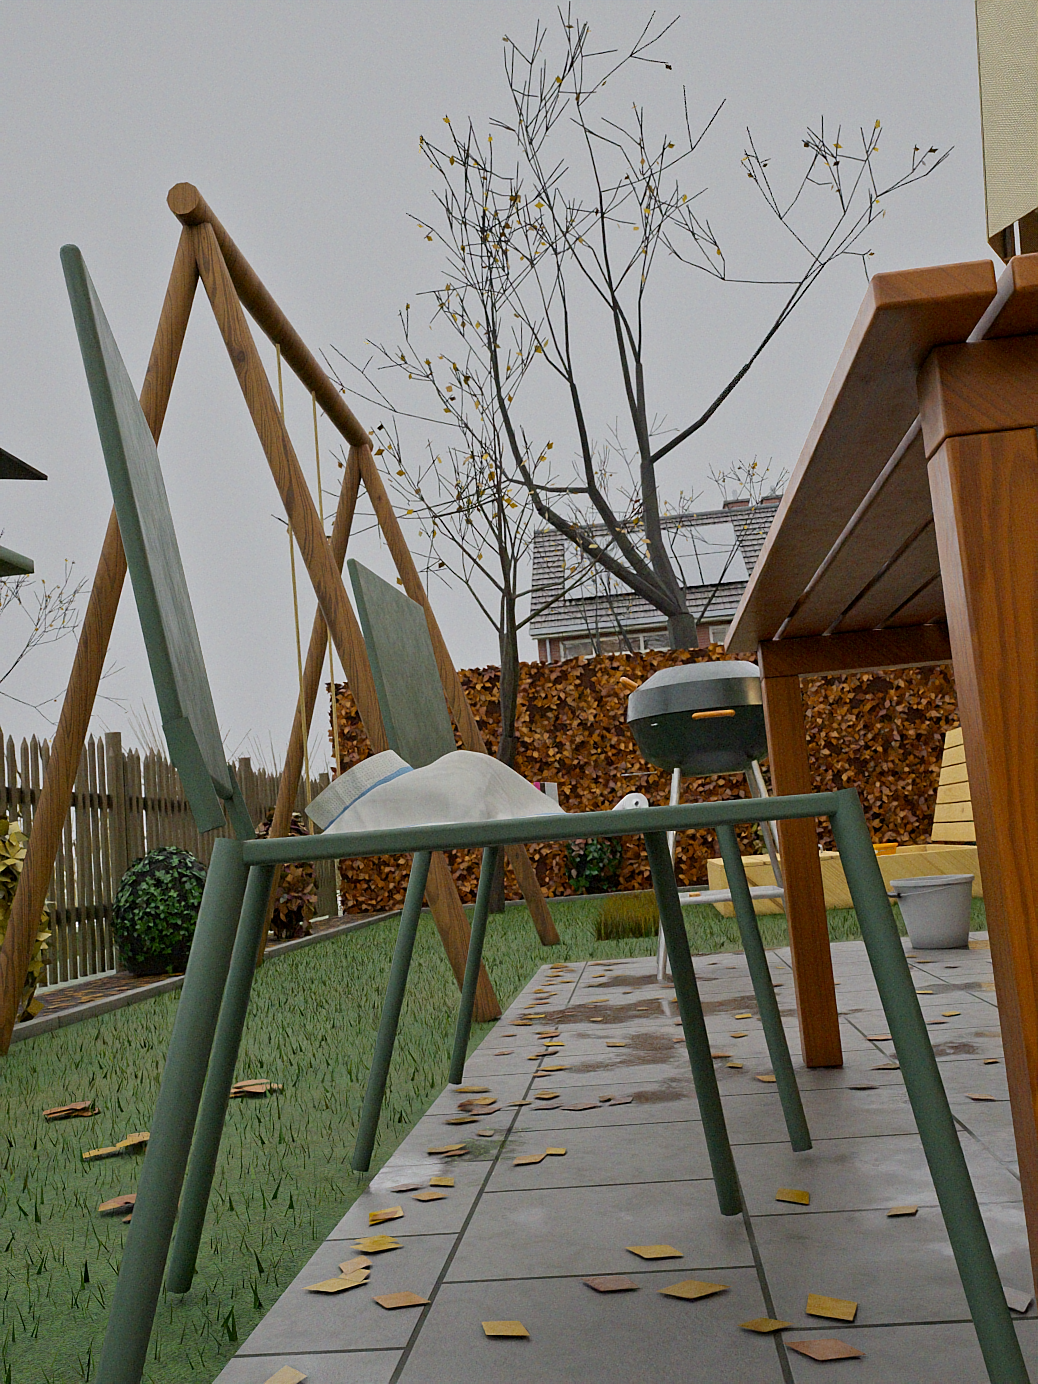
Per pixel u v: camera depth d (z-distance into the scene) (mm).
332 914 9047
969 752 849
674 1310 1056
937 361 838
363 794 997
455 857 9110
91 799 5248
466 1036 2111
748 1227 1257
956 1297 1031
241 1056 2705
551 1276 1165
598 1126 1756
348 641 3080
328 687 9340
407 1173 1588
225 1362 1028
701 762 3484
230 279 3295
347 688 9317
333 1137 1832
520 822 773
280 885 6552
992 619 815
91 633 3158
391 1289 1167
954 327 815
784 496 1274
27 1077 2670
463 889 9049
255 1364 1019
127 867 5490
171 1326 1121
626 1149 1613
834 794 807
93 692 3164
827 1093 1840
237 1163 1722
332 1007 3352
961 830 6051
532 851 9014
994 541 820
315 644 5126
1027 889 794
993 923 831
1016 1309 989
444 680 5065
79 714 3137
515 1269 1193
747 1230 1248
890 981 784
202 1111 1192
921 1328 976
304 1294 1174
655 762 3583
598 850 8497
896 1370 906
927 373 861
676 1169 1497
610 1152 1605
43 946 3614
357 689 3064
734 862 1562
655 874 1270
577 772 9063
